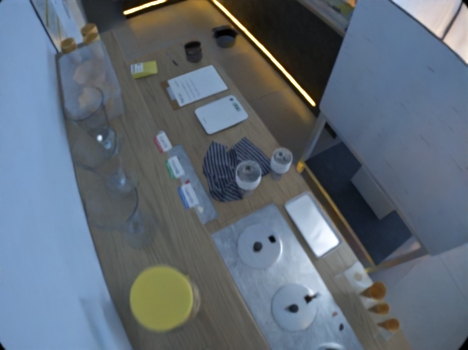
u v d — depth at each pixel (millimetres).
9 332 181
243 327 444
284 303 917
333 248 1010
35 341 210
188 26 3113
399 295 1721
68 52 706
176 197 558
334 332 871
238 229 1054
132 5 3107
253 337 436
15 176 319
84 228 504
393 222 1745
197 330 441
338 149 2018
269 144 1238
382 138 1145
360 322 884
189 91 1384
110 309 435
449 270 1779
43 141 469
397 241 1682
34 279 265
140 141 622
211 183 1146
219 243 1029
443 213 957
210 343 431
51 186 430
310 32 1971
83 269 412
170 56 1524
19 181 325
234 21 3025
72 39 714
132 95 690
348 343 850
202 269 492
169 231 525
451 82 719
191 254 505
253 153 1210
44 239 332
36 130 452
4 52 395
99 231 522
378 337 854
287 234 1044
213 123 1269
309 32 1981
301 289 939
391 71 936
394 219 1755
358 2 909
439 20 1342
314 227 1055
